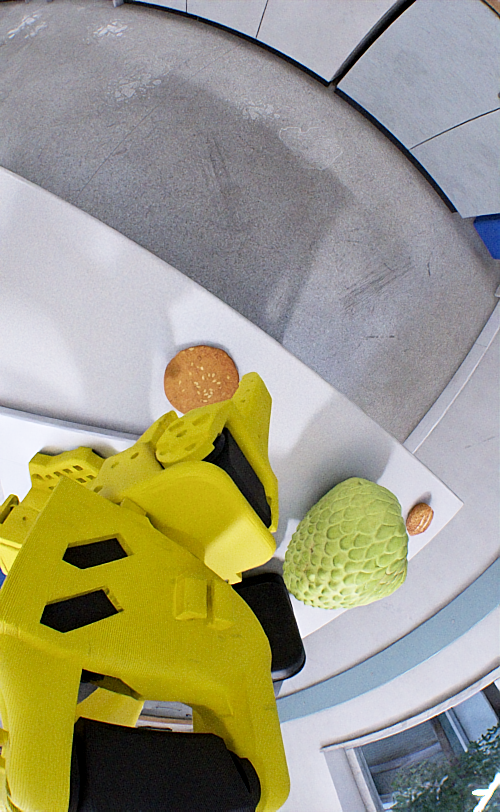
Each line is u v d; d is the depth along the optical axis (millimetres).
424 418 1354
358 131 808
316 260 1009
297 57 551
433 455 1207
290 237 964
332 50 451
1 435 161
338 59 485
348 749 562
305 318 1086
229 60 613
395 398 1288
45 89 503
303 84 697
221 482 66
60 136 643
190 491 66
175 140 755
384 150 850
